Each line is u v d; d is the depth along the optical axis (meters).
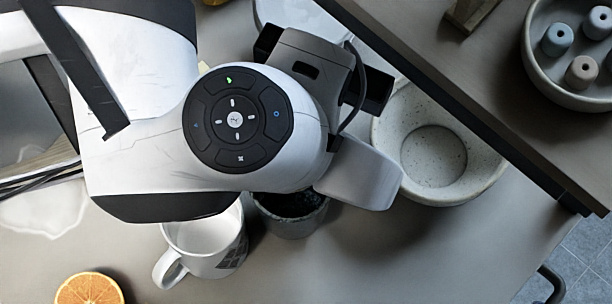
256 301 0.895
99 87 0.575
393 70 0.954
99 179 0.597
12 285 0.896
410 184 0.895
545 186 0.622
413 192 0.845
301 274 0.902
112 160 0.588
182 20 0.602
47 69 0.634
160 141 0.564
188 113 0.545
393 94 0.877
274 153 0.549
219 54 0.955
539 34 0.596
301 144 0.569
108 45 0.579
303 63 0.675
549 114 0.588
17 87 0.943
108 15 0.576
